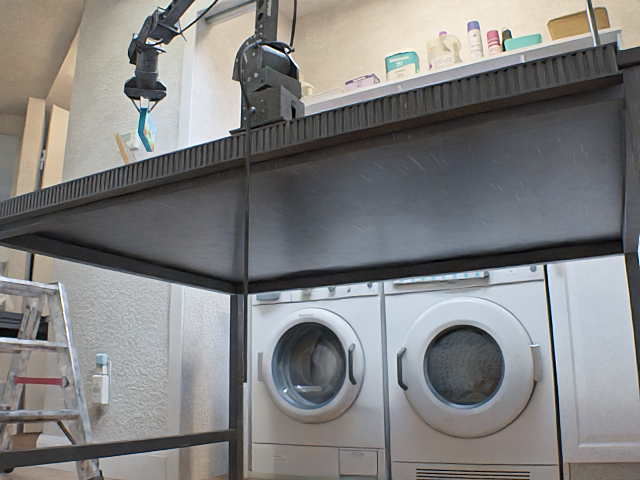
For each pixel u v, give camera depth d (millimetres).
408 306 2150
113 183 1055
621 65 684
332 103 2934
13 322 2577
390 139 834
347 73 3247
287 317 2348
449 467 1953
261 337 2435
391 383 2119
